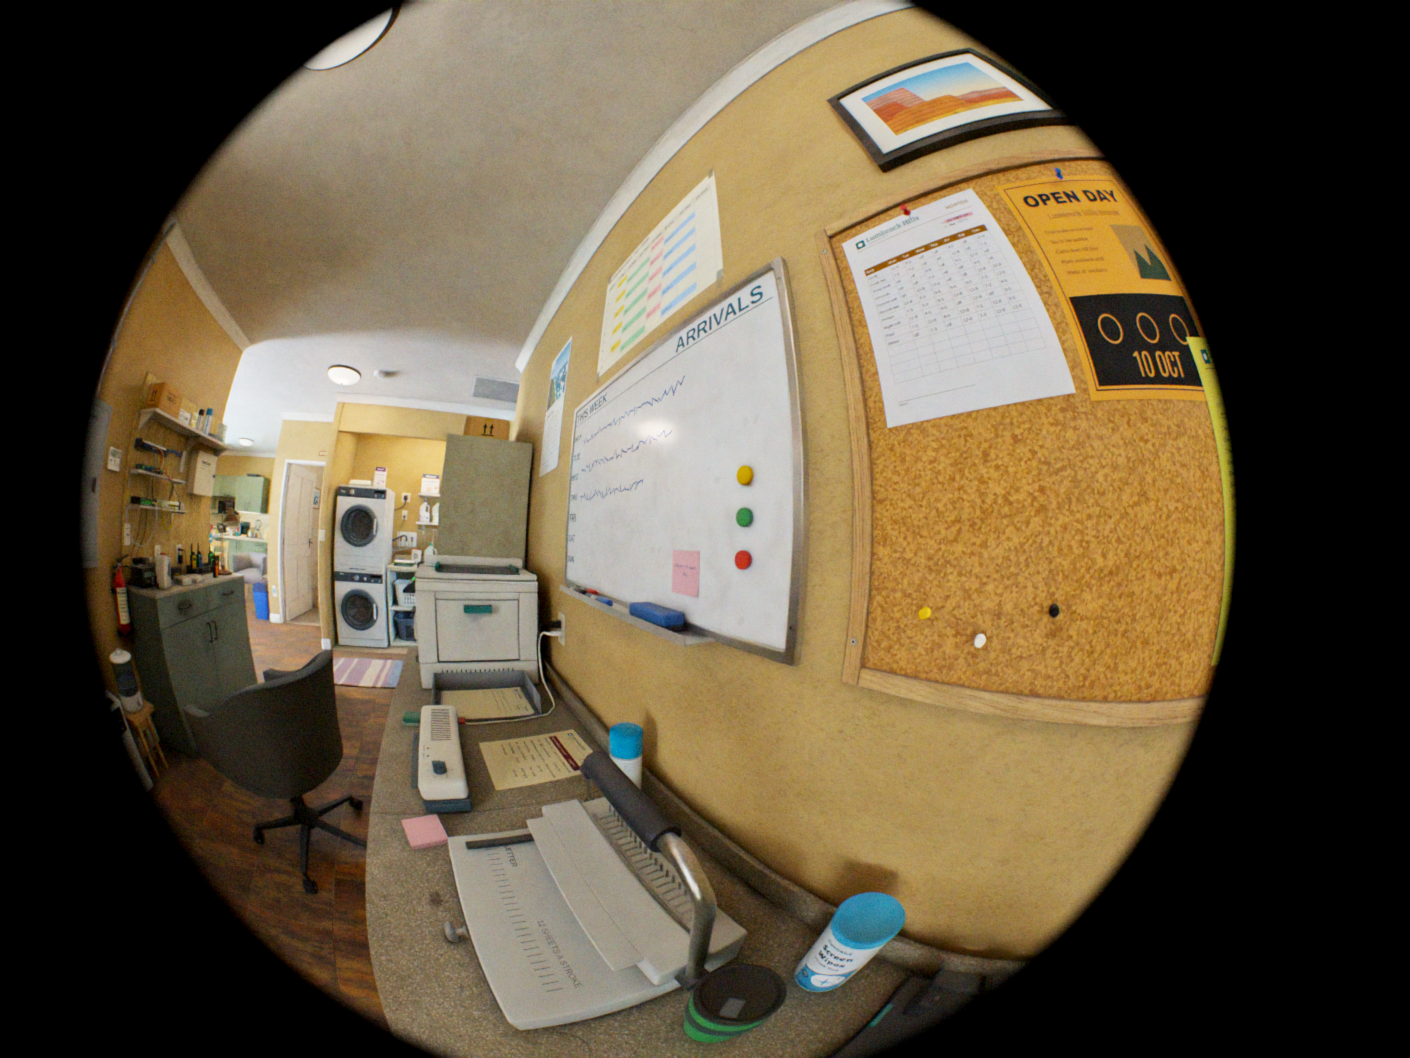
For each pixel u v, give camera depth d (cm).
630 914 24.0
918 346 27.8
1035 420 18.0
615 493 86.5
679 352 66.6
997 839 13.0
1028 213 11.1
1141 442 7.7
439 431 327.3
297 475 309.0
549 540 139.0
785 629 42.3
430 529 372.9
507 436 212.7
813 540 41.1
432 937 16.1
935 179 19.0
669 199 77.4
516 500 170.2
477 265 138.1
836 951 13.1
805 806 35.3
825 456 40.1
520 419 230.6
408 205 84.6
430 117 44.4
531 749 76.9
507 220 110.8
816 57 23.1
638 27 24.5
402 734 68.2
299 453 288.1
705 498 57.7
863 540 33.5
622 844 38.2
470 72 30.8
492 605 113.2
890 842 23.7
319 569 251.0
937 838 19.2
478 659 109.0
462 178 80.2
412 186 75.0
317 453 303.8
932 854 18.6
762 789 42.0
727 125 53.9
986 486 22.8
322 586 251.8
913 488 29.5
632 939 19.8
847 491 37.4
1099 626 11.5
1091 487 13.3
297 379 205.4
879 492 32.8
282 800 58.4
